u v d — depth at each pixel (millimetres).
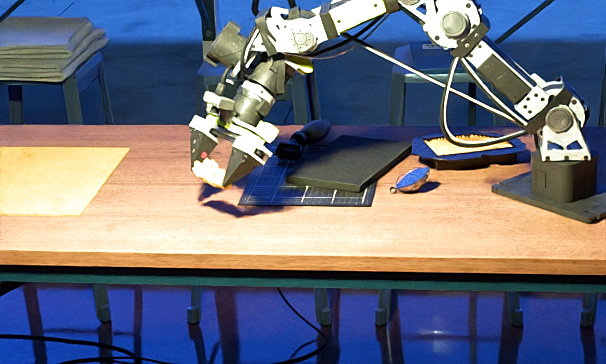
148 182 2610
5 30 4465
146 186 2592
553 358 4234
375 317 4473
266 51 2371
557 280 2249
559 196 2407
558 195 2408
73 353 4391
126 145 2802
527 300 4600
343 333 4441
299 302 4657
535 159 2425
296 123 4326
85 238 2381
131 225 2425
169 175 2639
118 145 2804
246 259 2299
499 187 2483
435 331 4428
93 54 4590
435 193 2502
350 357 4295
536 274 2250
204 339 4442
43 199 2544
